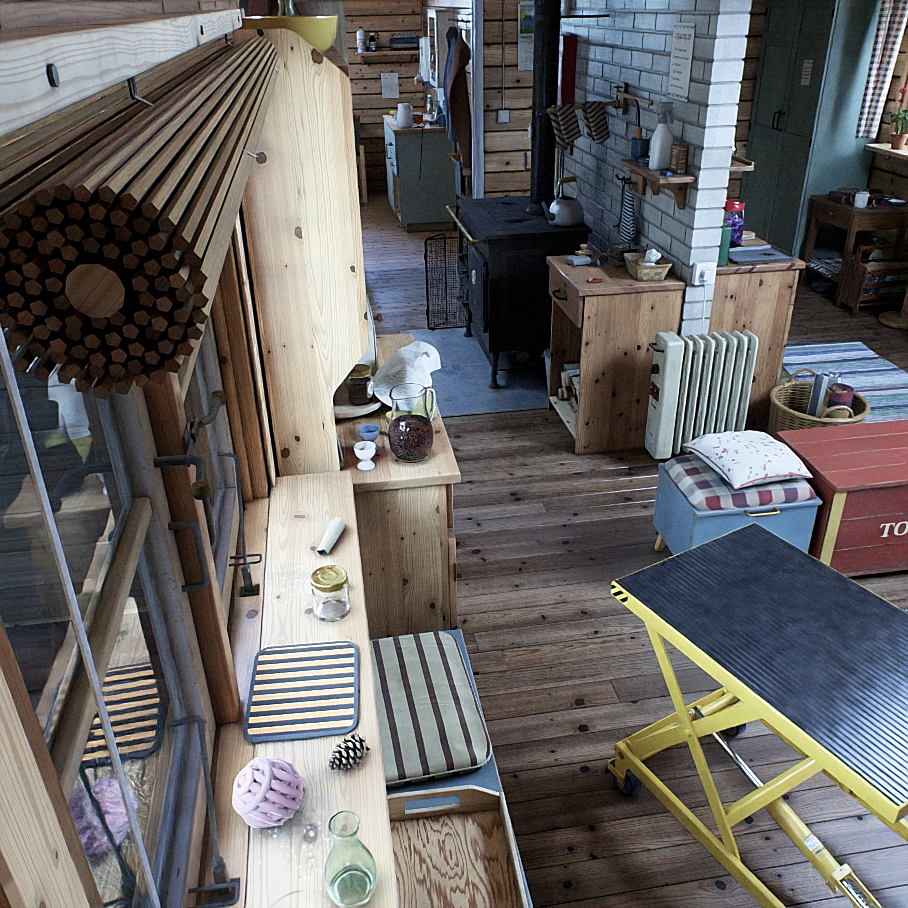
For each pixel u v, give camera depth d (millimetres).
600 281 3425
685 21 3200
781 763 2222
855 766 1424
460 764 1632
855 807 2098
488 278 4098
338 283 1640
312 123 1496
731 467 2652
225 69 717
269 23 1487
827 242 5830
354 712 1175
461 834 1527
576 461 3679
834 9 5108
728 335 3360
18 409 263
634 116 3792
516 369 4410
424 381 2210
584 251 3731
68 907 384
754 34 5954
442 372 4570
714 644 1696
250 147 534
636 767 2045
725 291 3502
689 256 3363
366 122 8605
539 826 2066
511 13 5636
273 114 1478
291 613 1374
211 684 1129
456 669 1854
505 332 4237
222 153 418
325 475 1771
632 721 2359
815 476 2792
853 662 1643
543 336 4286
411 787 1628
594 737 2311
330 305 1658
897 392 4235
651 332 3502
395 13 8180
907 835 1897
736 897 1895
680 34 3242
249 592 1420
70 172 290
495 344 4263
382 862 975
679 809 1932
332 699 1197
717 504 2656
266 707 1186
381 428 2076
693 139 3230
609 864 1973
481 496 3436
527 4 5623
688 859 1980
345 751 1089
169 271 285
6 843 327
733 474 2637
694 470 2800
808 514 2732
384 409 2172
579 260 3634
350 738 1090
